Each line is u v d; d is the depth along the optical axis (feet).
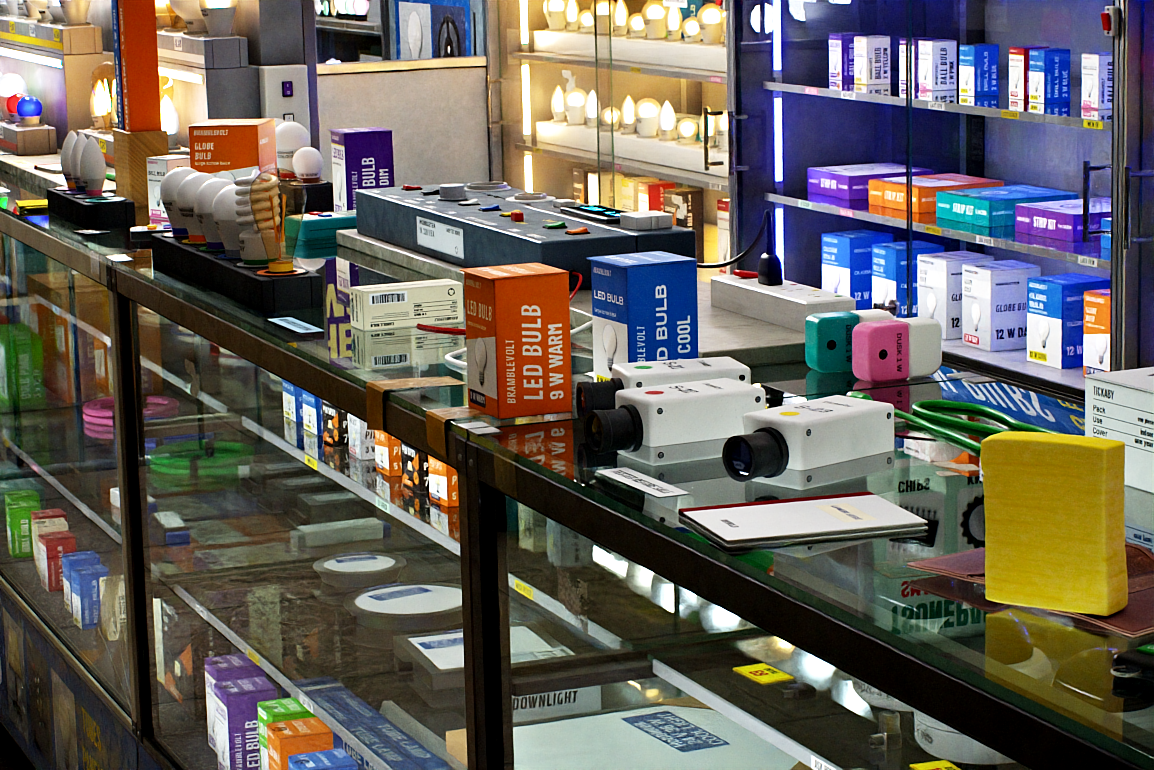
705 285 9.918
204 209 10.728
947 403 7.809
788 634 5.905
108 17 15.943
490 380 7.841
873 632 5.560
